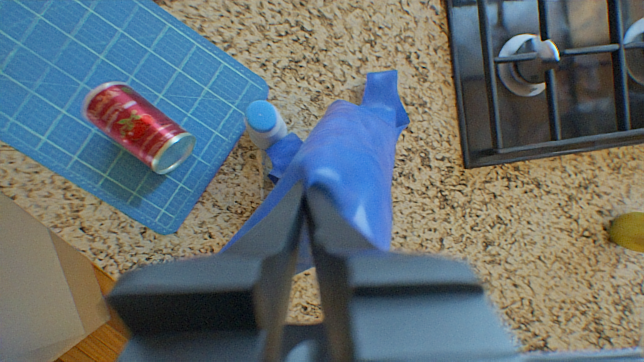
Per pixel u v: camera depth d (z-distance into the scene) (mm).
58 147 385
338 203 115
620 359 64
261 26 412
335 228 84
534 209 471
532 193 470
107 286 1258
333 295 72
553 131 417
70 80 384
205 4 402
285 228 84
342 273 60
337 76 427
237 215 417
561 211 477
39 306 1095
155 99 397
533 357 62
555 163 473
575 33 460
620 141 476
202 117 404
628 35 468
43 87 380
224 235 416
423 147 446
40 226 1086
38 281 1092
